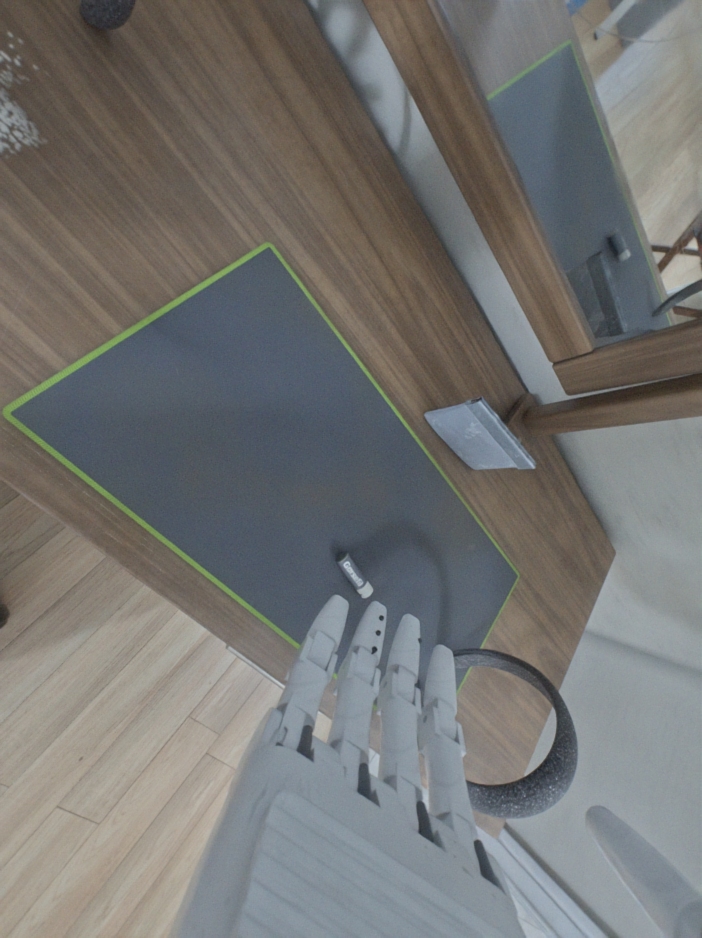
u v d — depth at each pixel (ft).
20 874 2.722
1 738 2.688
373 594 1.143
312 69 1.087
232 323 0.936
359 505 1.124
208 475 0.896
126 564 0.809
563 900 2.088
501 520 1.495
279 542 0.986
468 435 1.188
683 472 1.478
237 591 0.925
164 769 3.233
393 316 1.225
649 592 2.195
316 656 0.418
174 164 0.882
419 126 1.184
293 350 1.022
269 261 0.992
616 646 2.922
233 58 0.964
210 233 0.921
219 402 0.914
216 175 0.933
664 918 0.265
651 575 2.070
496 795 0.802
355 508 1.116
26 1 0.744
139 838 3.123
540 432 1.476
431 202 1.337
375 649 0.469
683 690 2.467
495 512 1.476
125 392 0.809
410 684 0.467
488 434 1.152
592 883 2.099
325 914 0.169
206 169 0.920
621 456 1.614
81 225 0.782
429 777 0.381
